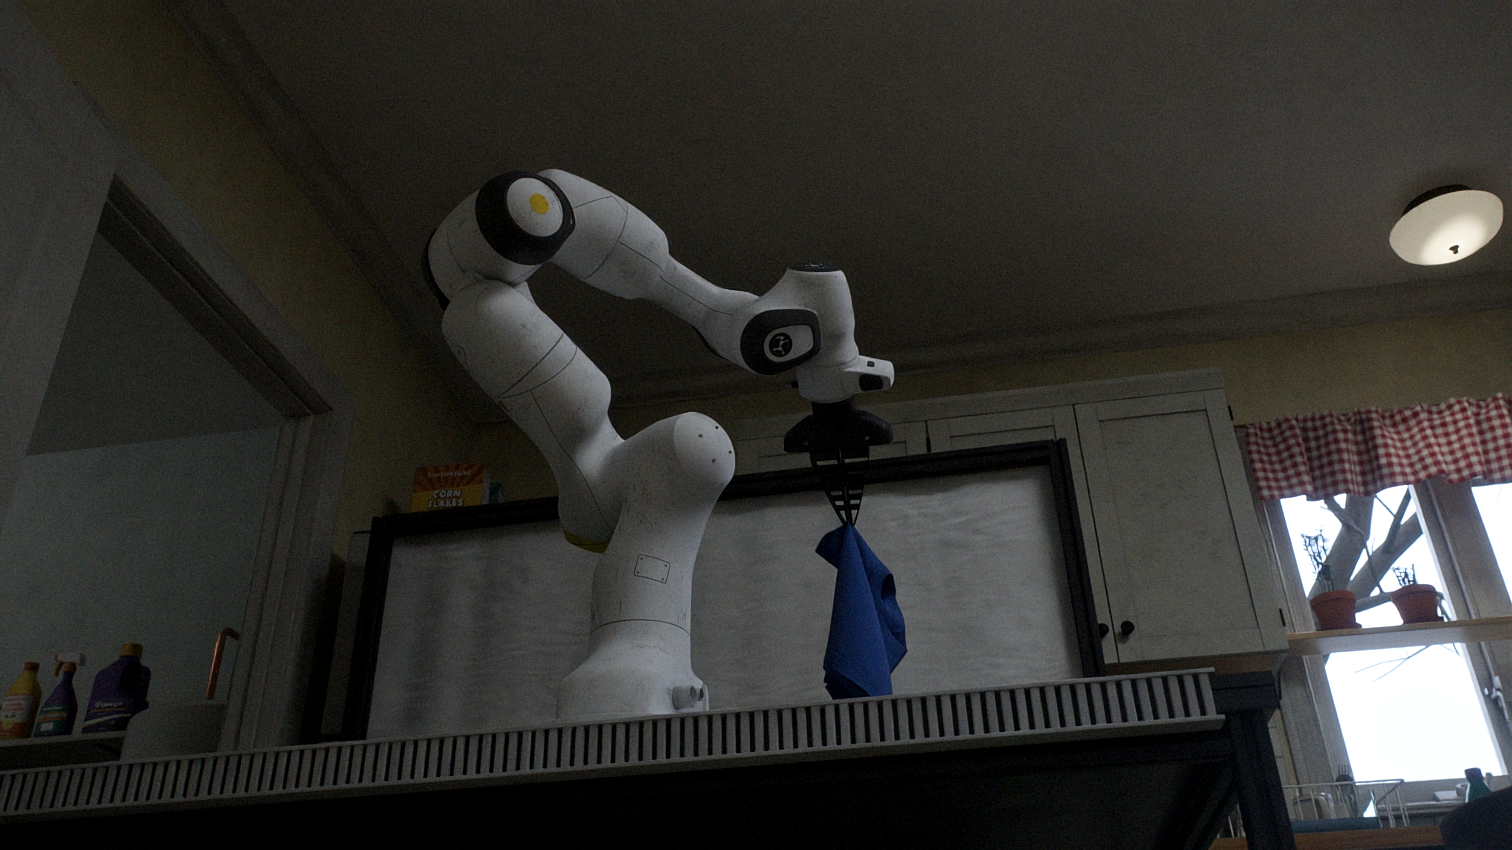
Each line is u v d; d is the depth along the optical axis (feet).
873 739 3.384
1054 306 12.213
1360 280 11.974
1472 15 9.140
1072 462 10.741
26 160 6.508
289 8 8.792
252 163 9.335
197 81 8.711
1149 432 10.786
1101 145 10.237
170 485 13.670
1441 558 11.236
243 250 9.077
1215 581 10.030
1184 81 9.637
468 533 9.167
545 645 8.606
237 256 8.987
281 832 4.286
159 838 3.871
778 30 9.086
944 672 7.989
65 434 13.842
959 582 8.254
